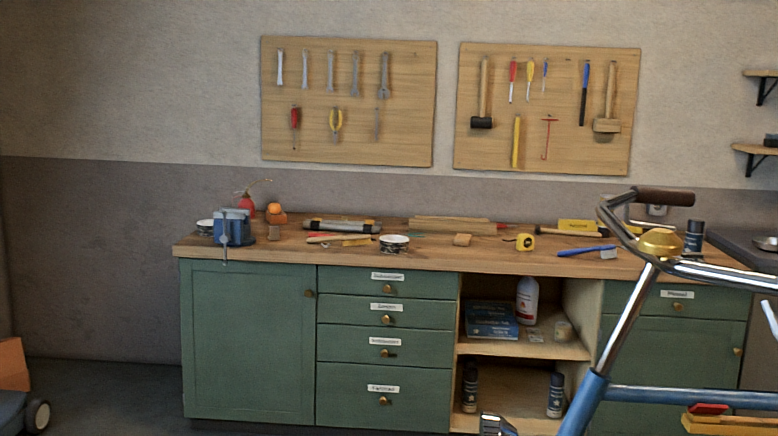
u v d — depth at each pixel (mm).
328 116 3210
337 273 2667
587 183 3229
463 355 3452
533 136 3176
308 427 2906
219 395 2817
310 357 2751
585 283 2876
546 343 2845
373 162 3247
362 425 2810
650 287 945
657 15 3043
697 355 2658
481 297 3377
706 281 735
